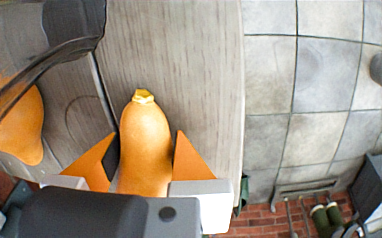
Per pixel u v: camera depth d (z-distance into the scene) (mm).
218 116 143
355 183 1264
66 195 52
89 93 147
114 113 154
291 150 1225
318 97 1001
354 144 1131
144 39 120
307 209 1395
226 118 144
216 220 90
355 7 679
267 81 1004
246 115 1135
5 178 337
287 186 1379
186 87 135
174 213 63
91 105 153
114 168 133
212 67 125
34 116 128
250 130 1181
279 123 1128
